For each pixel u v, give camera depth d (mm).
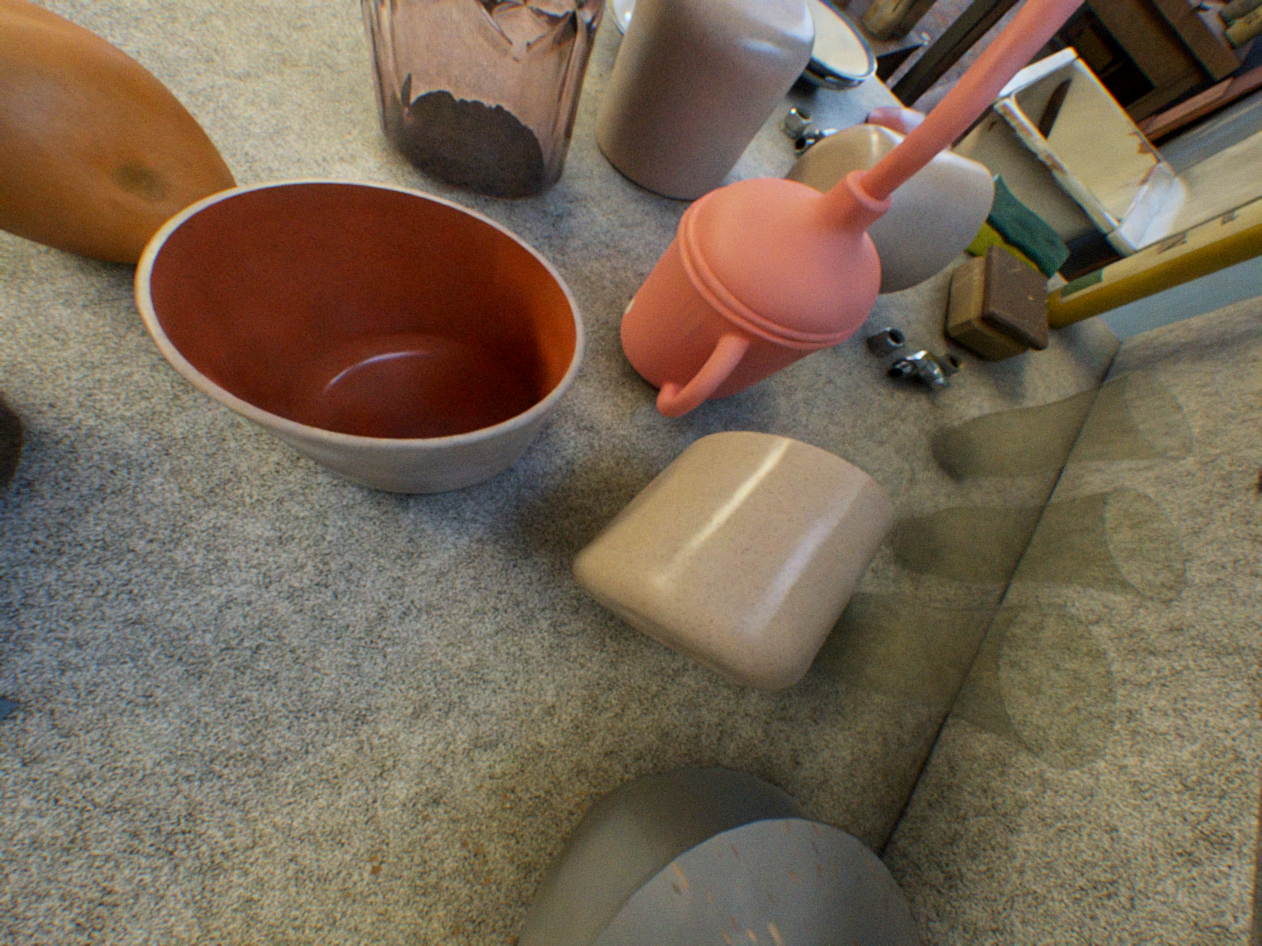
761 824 104
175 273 77
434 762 133
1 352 121
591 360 190
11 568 111
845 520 113
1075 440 327
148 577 120
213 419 135
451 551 150
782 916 92
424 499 151
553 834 140
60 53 90
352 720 129
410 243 107
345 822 122
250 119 163
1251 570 184
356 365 152
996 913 145
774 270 119
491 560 154
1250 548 191
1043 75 648
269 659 125
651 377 180
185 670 118
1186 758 149
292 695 125
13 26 85
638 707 160
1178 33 1238
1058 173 579
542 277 103
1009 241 322
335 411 147
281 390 128
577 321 99
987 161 628
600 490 176
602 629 162
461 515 154
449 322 145
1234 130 837
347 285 118
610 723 155
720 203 123
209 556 126
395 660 136
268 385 119
